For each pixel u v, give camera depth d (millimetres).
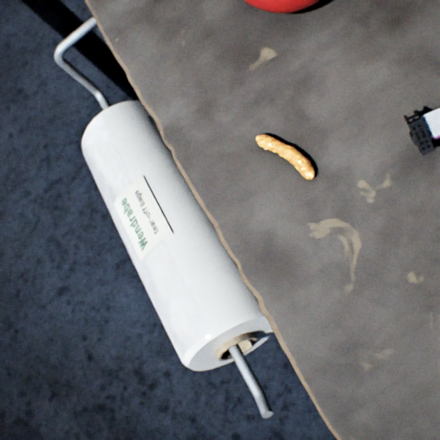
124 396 1159
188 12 347
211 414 1078
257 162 297
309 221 276
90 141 439
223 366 1098
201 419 1082
